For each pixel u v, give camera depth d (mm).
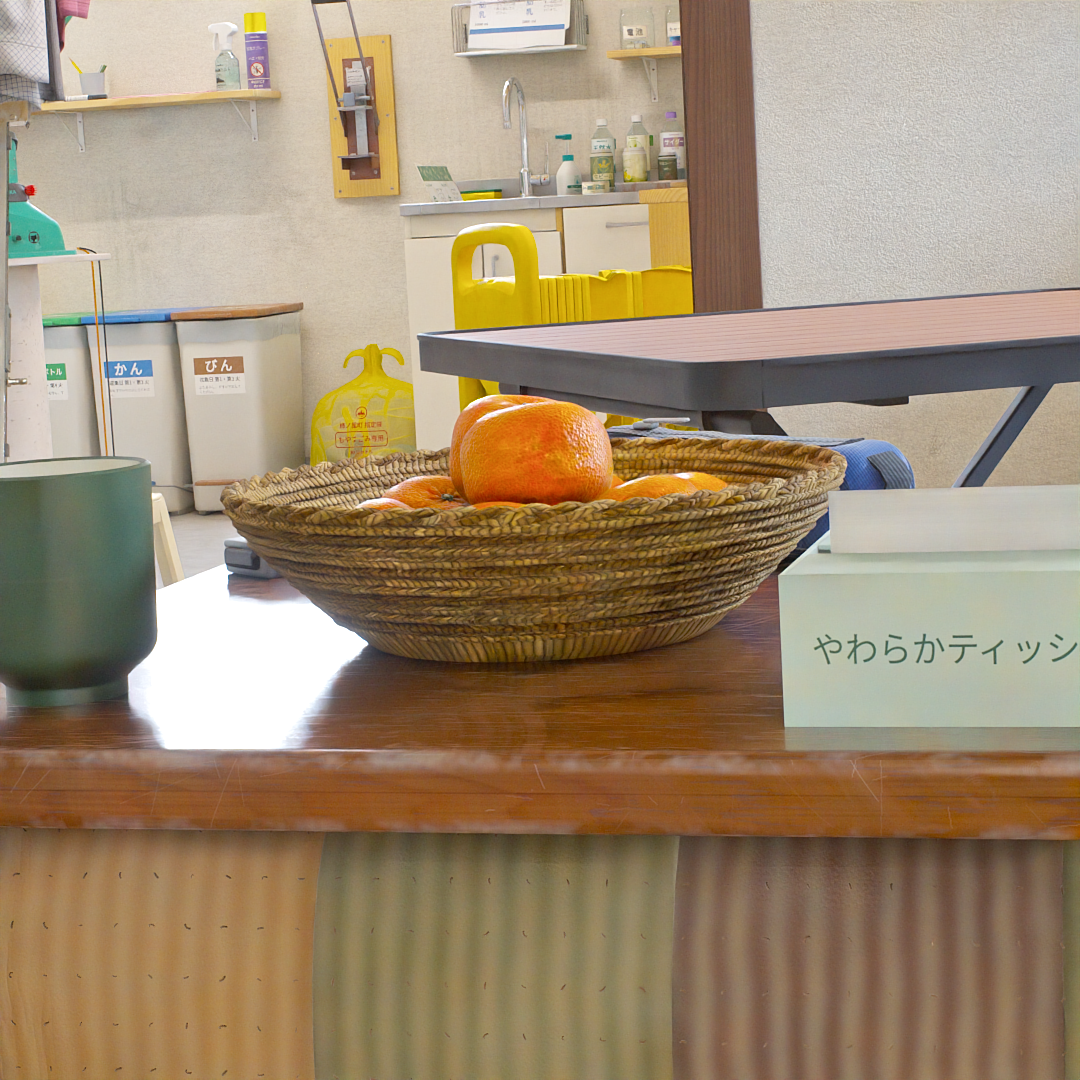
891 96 3633
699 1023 834
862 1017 820
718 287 3730
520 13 7258
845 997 822
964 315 2198
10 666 933
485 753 825
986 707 819
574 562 935
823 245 3688
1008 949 812
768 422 1801
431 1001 858
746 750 805
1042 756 778
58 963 895
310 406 7663
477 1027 854
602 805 813
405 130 7468
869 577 823
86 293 7796
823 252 3689
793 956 829
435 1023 858
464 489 1013
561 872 857
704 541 947
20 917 902
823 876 834
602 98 7307
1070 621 808
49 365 7400
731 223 3712
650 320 2418
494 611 953
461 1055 856
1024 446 3655
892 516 866
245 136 7596
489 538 925
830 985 824
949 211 3635
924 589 819
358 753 836
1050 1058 805
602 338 2144
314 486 1112
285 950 874
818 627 829
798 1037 825
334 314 7603
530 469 985
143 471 947
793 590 830
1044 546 855
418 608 964
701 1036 834
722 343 1976
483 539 925
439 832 832
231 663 1014
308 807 839
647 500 928
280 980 873
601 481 999
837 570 833
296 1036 870
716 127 3698
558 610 953
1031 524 855
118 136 7698
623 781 810
